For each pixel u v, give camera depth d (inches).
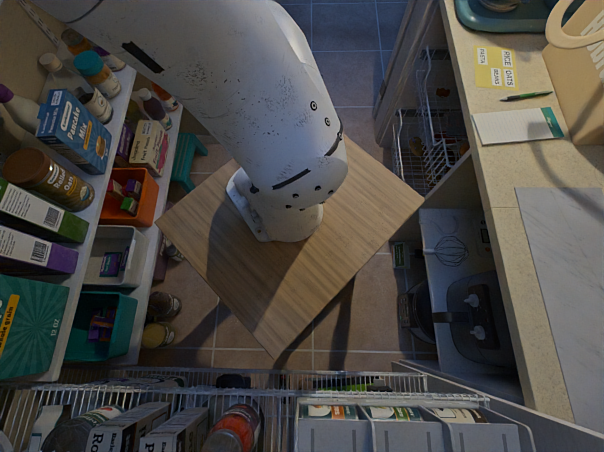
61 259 28.83
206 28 7.58
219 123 10.06
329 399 25.44
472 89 31.60
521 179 27.89
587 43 22.43
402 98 55.96
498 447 19.61
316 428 20.17
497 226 26.40
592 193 27.08
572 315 23.60
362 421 20.19
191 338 57.66
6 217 24.26
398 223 25.15
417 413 23.25
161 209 48.21
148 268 44.95
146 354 56.90
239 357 56.29
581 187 27.45
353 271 23.88
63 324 28.86
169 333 53.28
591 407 21.47
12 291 24.00
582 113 28.08
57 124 27.81
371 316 58.15
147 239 45.50
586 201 26.83
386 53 81.14
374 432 19.07
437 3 40.08
